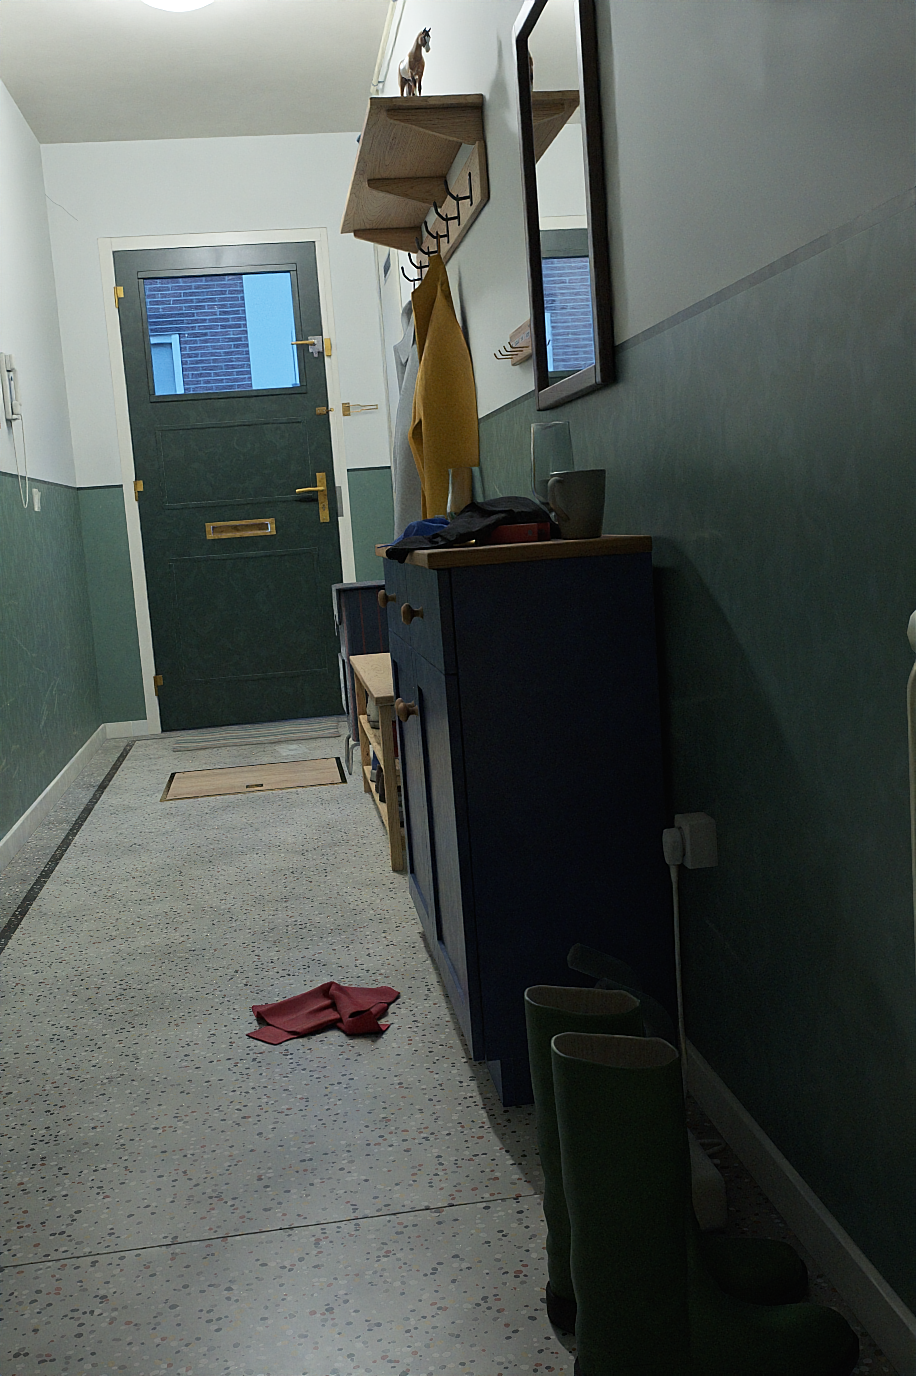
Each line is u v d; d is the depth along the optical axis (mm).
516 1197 1779
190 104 5454
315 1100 2122
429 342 3633
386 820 3654
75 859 3859
